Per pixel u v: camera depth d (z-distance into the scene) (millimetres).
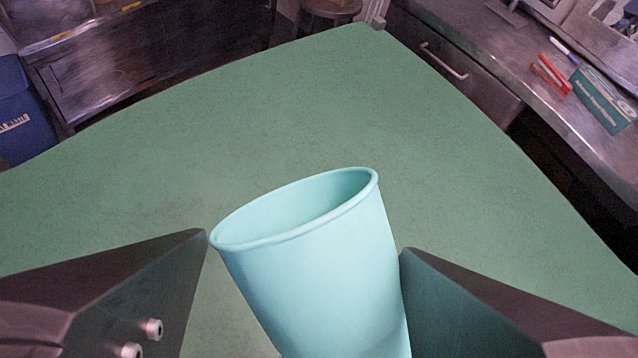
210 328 395
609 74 842
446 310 89
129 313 63
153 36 1329
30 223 407
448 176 603
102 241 424
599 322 55
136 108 566
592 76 705
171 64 1502
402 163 600
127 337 61
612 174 602
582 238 581
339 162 577
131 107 566
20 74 1189
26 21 979
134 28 1224
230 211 493
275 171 545
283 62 697
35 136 1206
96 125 530
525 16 962
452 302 86
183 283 104
